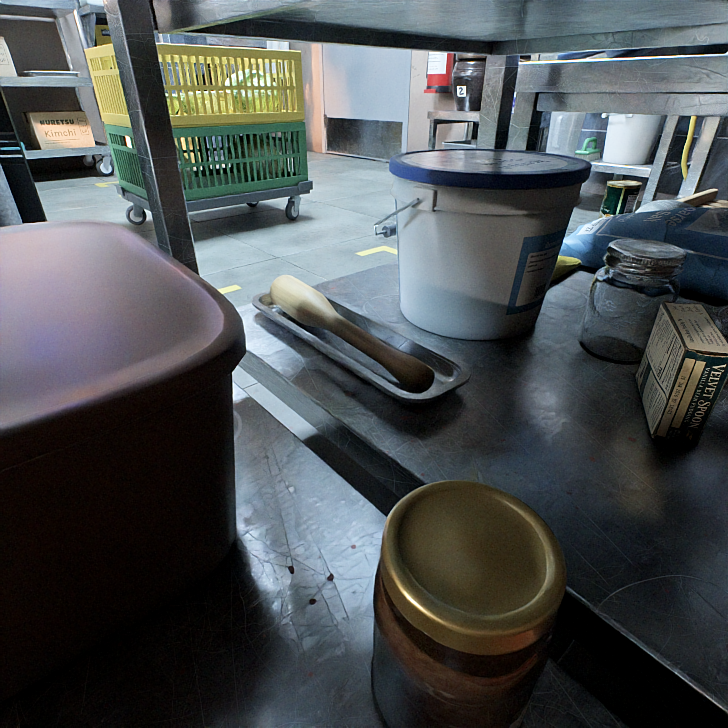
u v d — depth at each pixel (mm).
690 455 377
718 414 425
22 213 1339
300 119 1701
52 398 174
